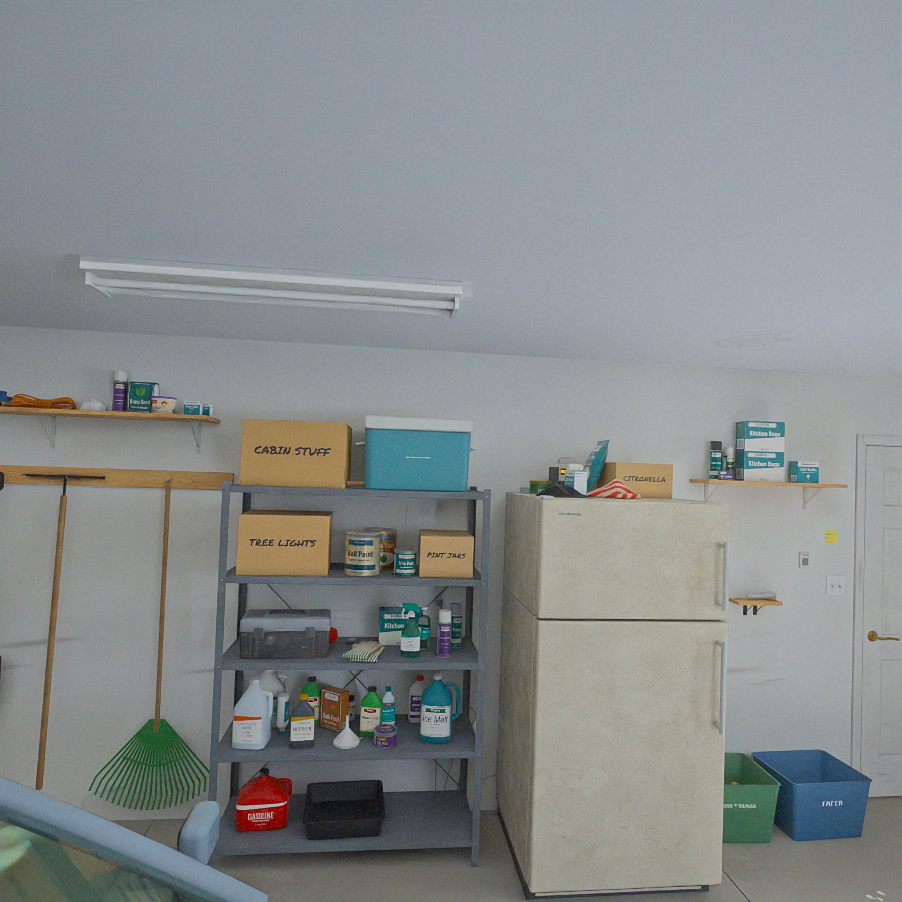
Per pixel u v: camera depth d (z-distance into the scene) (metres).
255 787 2.781
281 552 2.713
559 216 1.498
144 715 3.019
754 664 3.392
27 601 2.969
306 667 2.674
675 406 3.374
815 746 3.423
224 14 0.862
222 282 1.995
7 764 2.942
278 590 3.107
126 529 3.030
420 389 3.214
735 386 3.417
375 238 1.684
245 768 3.068
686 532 2.545
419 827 2.823
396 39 0.901
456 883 2.623
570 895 2.540
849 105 1.018
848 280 1.889
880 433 3.513
